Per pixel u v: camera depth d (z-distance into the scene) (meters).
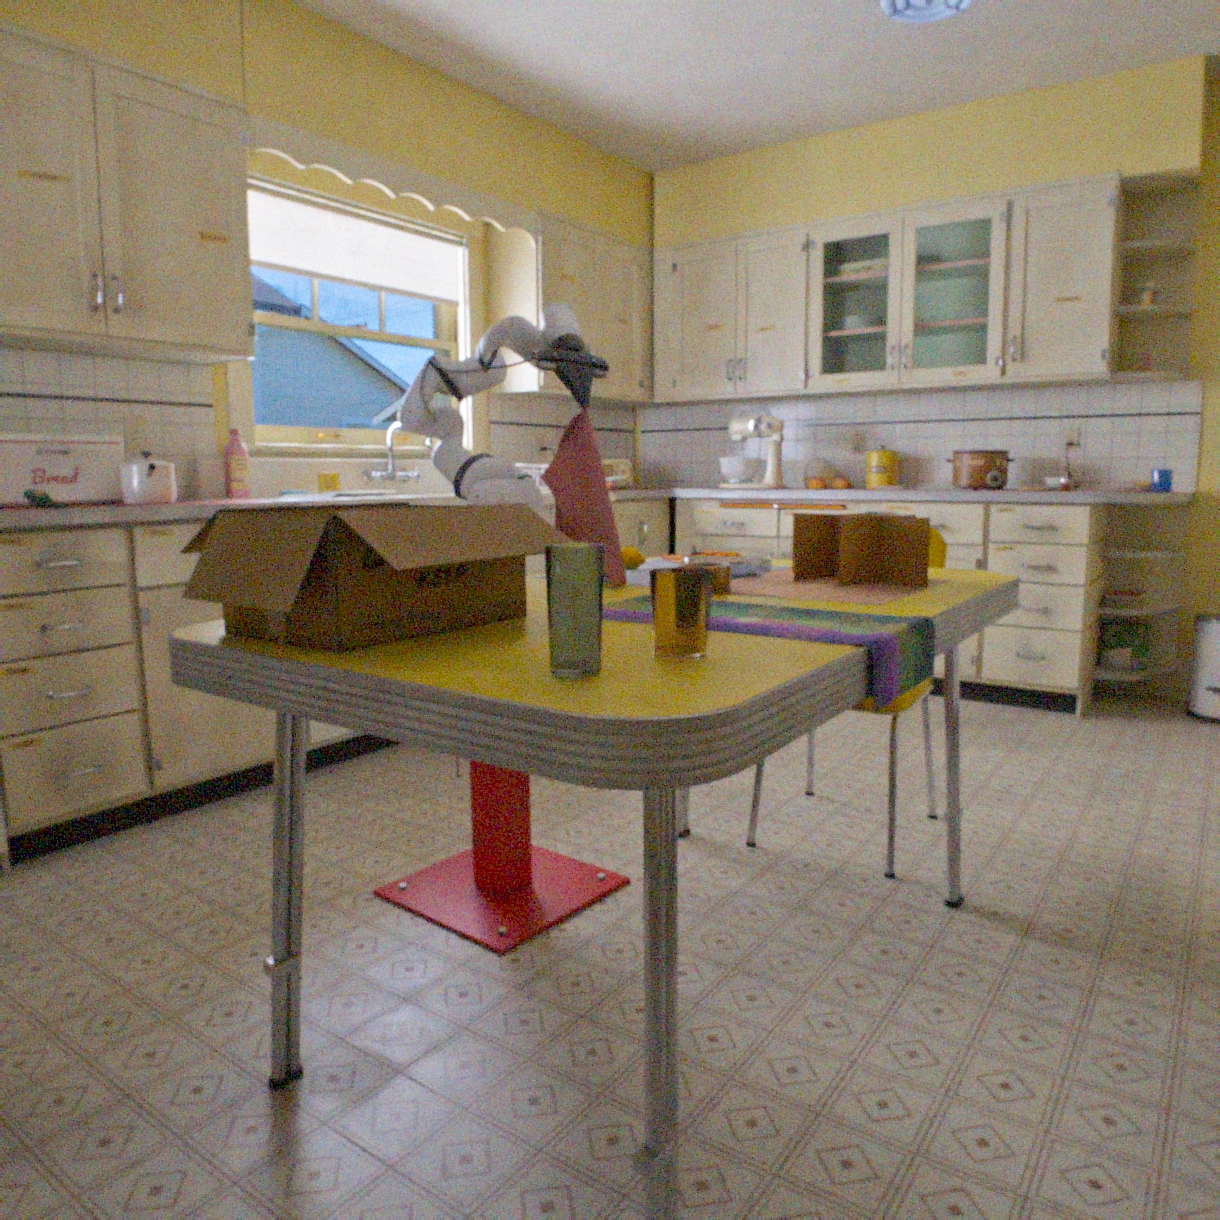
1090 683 3.785
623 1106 1.384
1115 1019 1.582
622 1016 1.622
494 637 1.220
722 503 4.400
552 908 2.013
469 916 1.976
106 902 2.056
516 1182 1.229
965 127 3.830
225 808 2.661
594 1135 1.321
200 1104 1.381
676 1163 1.014
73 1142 1.290
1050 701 3.696
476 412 4.230
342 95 3.156
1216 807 2.594
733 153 4.467
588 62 3.456
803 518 1.826
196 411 3.115
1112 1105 1.359
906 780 2.877
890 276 4.078
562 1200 1.197
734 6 3.030
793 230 4.339
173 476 2.595
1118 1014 1.596
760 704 0.882
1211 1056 1.467
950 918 1.970
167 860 2.291
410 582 1.197
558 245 4.172
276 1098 1.398
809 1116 1.356
